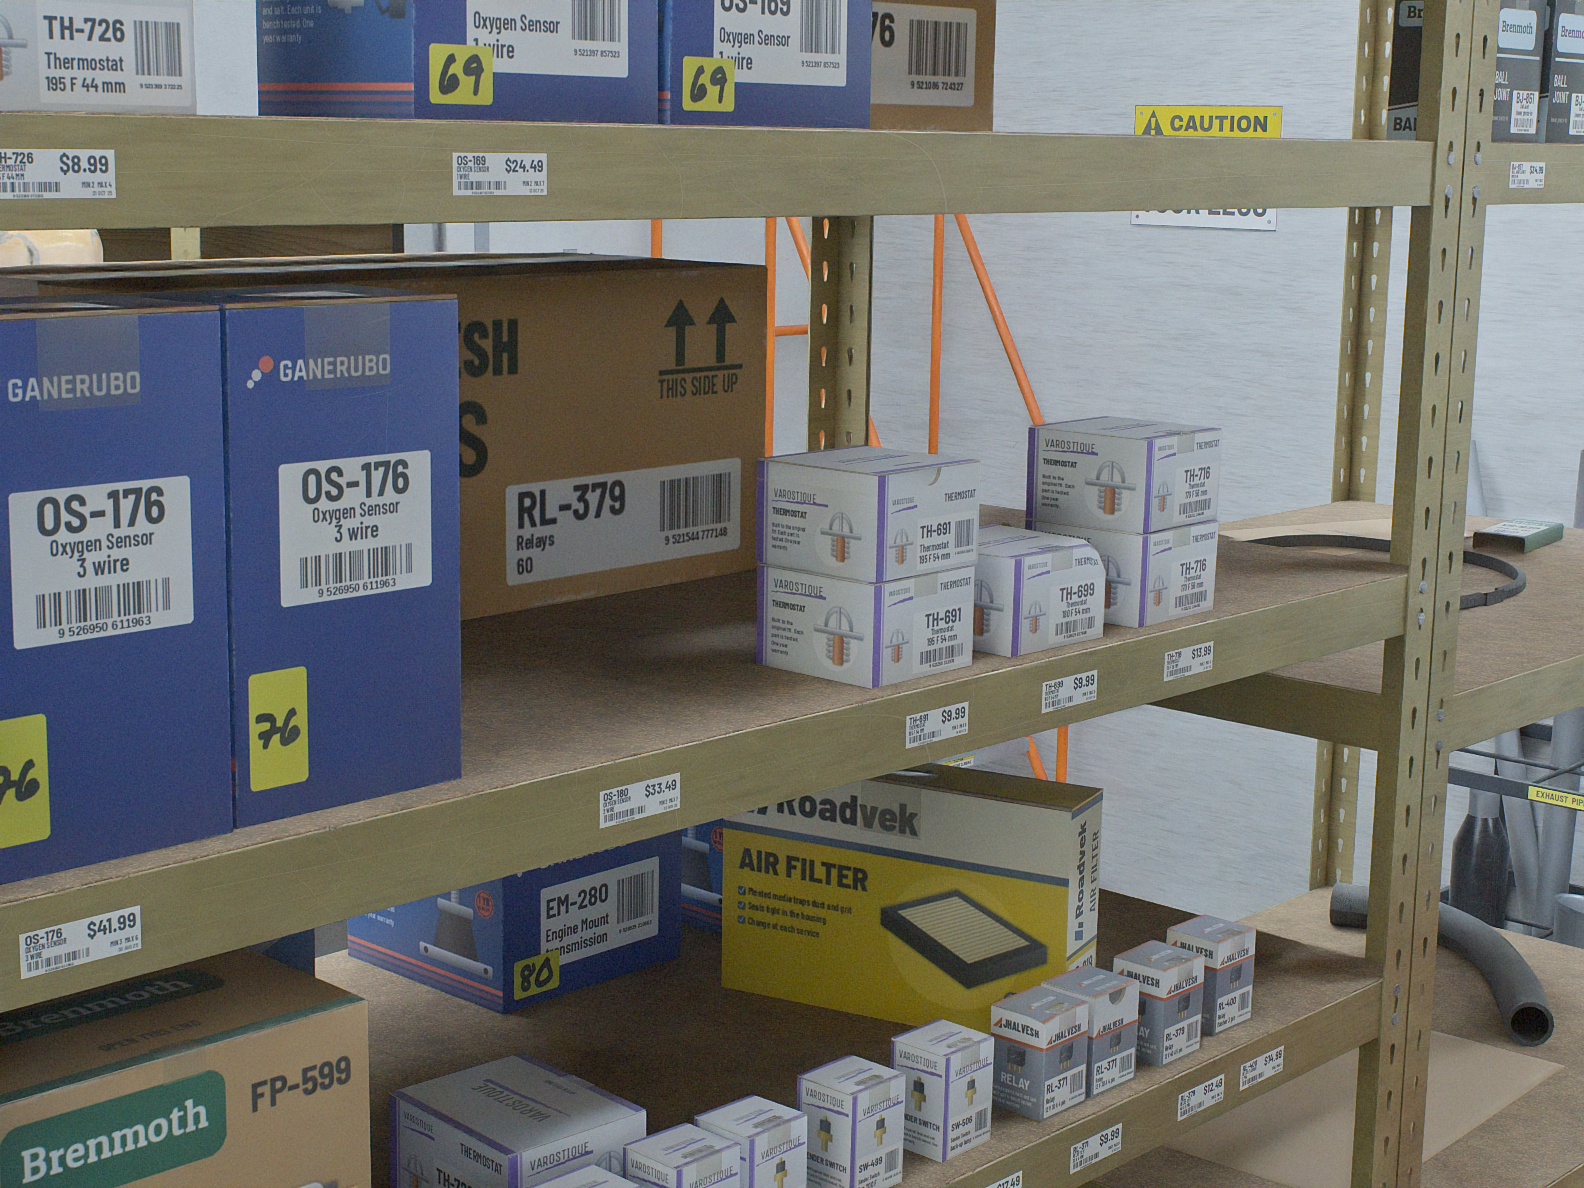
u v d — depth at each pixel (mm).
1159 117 5079
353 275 1528
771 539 1431
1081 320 5287
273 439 1077
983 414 5505
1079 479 1595
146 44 999
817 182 1275
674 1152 1350
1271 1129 2247
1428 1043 1922
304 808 1117
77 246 2815
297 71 1152
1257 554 1872
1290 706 1933
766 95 1267
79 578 1012
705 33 1228
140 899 1030
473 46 1120
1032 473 1618
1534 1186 2134
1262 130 4914
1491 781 4242
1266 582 1752
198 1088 1090
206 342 1041
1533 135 1884
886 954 1742
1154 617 1590
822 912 1763
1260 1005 1796
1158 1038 1668
